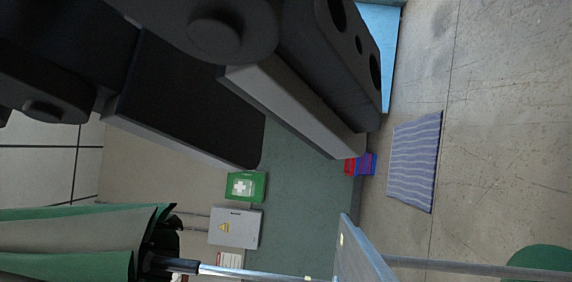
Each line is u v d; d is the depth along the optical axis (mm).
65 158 3183
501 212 1162
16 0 51
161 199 3746
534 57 1088
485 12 1442
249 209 3693
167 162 3742
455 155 1558
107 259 743
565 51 958
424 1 2294
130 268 761
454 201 1513
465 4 1648
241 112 77
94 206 911
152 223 850
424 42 2190
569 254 822
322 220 3689
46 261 768
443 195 1633
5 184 2562
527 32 1140
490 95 1323
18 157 2650
